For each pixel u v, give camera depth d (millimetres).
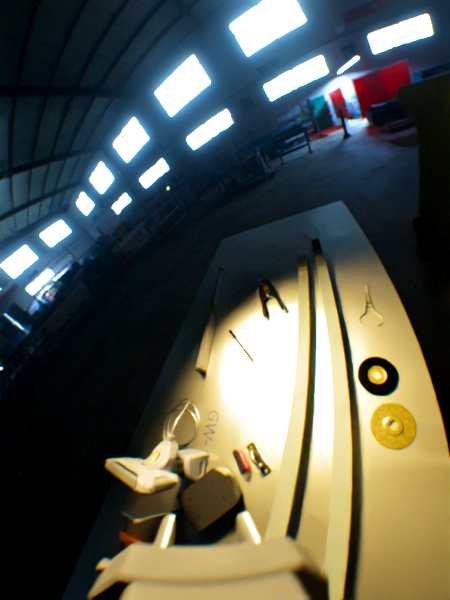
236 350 614
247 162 5160
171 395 584
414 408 217
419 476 127
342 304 516
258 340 599
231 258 1145
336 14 3725
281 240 993
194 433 431
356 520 127
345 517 130
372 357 347
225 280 996
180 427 464
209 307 890
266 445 328
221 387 524
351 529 118
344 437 242
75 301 4739
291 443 285
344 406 289
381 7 2871
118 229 18026
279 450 305
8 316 11897
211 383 554
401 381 271
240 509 225
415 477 129
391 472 160
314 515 166
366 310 447
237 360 579
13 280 12850
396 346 331
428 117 620
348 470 191
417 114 682
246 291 835
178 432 452
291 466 247
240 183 5988
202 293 1020
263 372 497
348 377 354
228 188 6122
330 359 388
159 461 272
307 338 470
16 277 13160
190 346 746
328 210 951
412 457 157
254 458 312
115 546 179
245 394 468
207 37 5795
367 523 114
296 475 228
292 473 234
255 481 267
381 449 202
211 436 404
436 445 144
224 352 633
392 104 3559
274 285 764
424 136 731
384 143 2858
